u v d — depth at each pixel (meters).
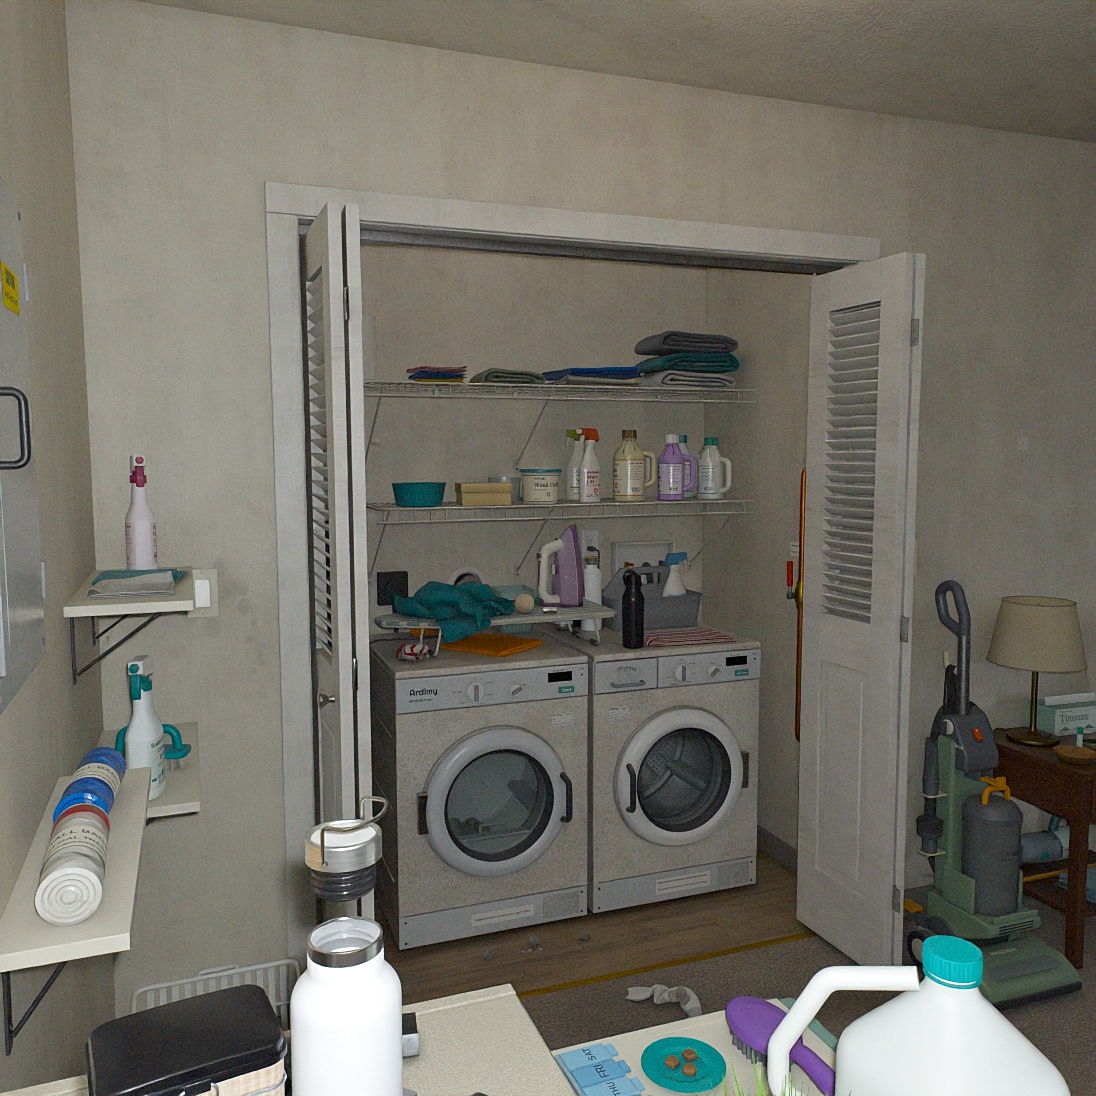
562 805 2.884
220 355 2.179
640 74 2.448
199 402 2.172
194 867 2.261
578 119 2.427
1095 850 3.315
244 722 2.271
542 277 3.526
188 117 2.113
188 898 2.263
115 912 1.028
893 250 2.800
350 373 1.983
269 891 2.328
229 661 2.246
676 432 3.778
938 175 2.831
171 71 2.093
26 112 1.421
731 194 2.598
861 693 2.667
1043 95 2.620
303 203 2.196
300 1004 0.615
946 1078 0.705
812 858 2.894
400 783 2.746
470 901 2.856
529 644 3.024
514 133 2.372
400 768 2.742
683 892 3.118
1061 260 3.025
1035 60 2.387
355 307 1.975
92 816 1.145
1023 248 2.968
